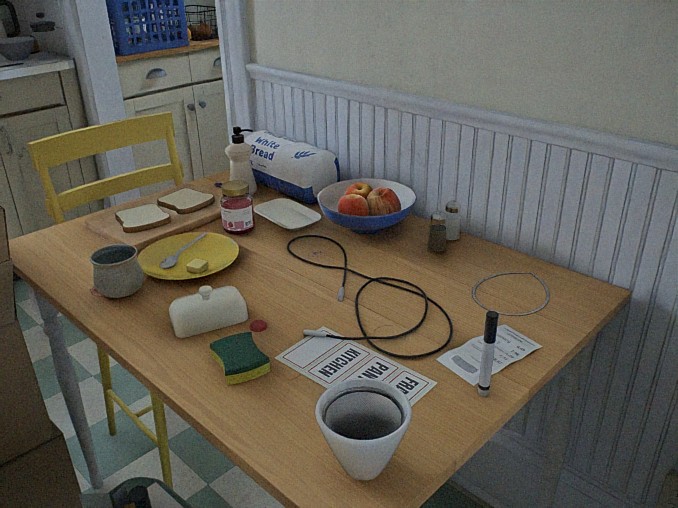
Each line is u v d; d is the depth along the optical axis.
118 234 1.355
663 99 1.016
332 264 1.253
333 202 1.428
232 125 1.870
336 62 1.505
